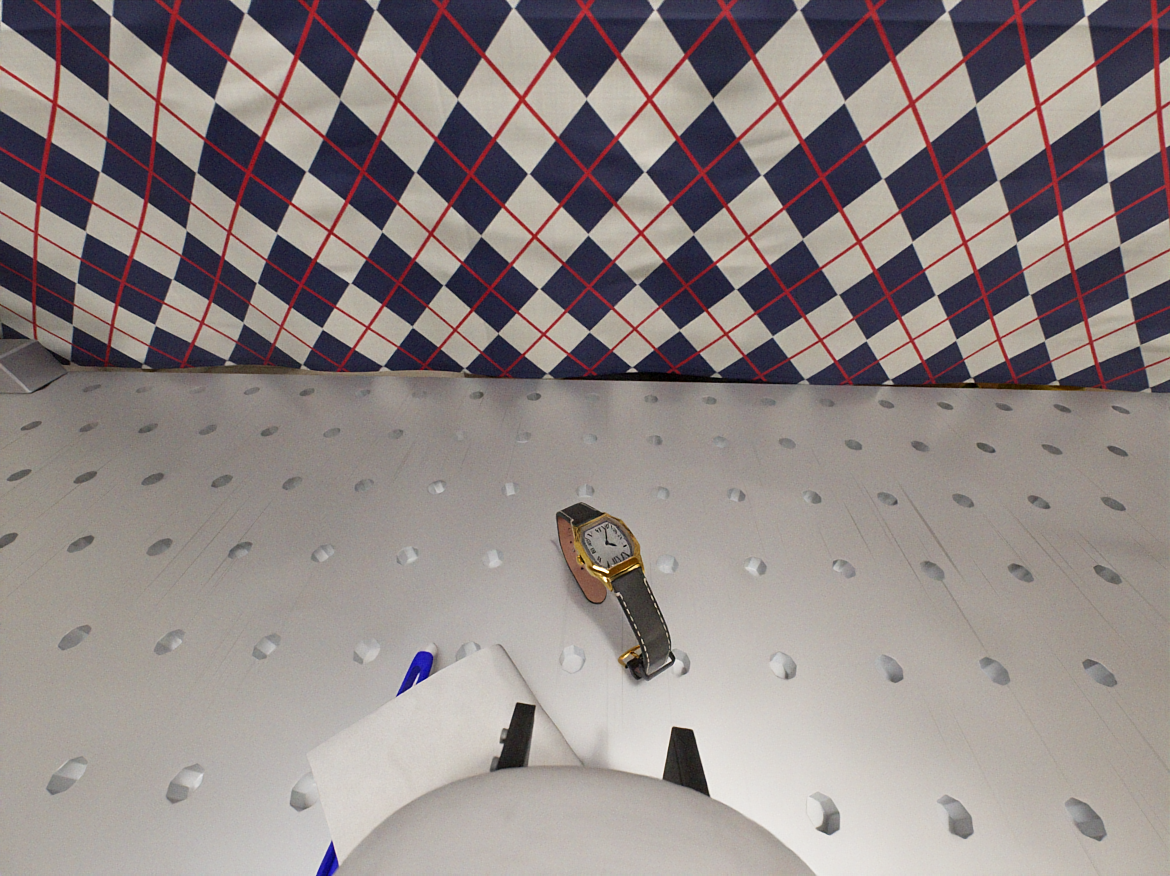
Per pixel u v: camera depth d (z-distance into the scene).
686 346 0.365
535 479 0.285
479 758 0.149
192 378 0.378
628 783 0.054
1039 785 0.162
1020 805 0.157
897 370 0.364
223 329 0.371
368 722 0.140
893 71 0.233
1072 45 0.224
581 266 0.316
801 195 0.278
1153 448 0.311
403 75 0.242
